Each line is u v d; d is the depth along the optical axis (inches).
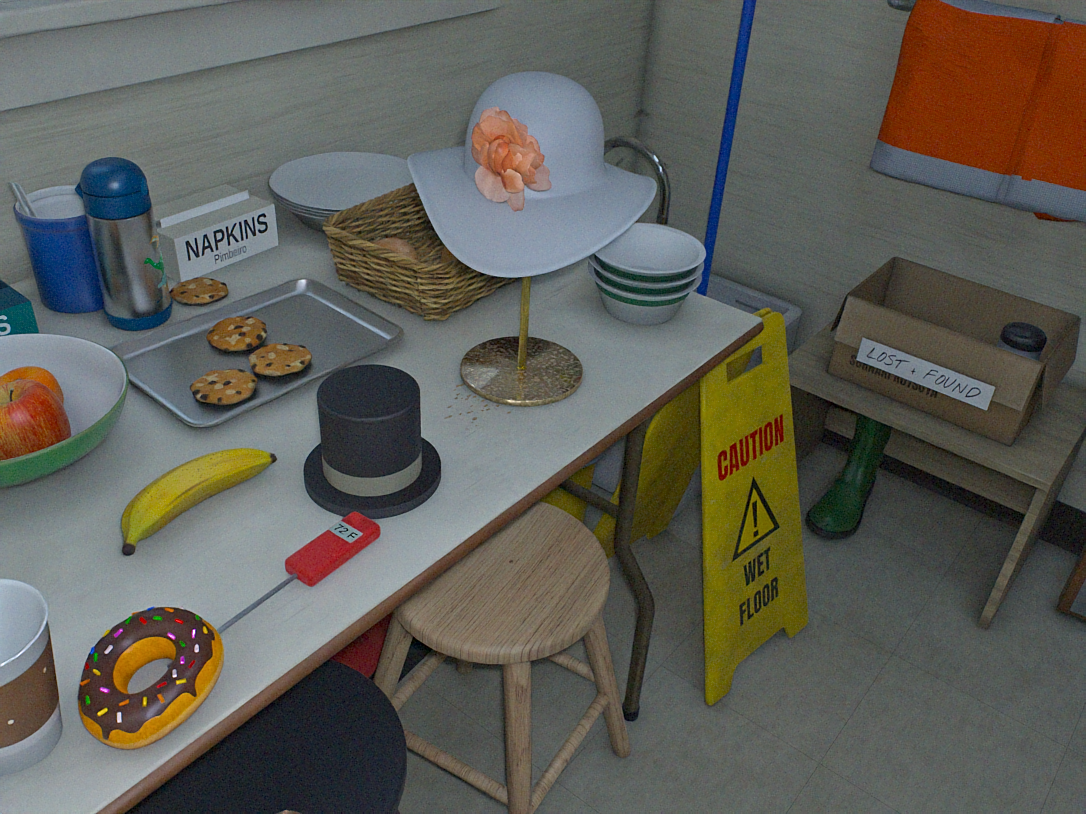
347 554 32.34
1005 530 81.43
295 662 29.04
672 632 69.84
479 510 35.21
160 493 32.91
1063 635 71.79
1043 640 71.26
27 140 46.29
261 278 49.08
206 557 32.44
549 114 34.48
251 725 40.67
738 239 87.43
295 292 47.76
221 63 52.10
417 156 39.09
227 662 28.86
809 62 76.66
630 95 85.82
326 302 47.20
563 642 45.80
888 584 75.23
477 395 41.41
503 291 49.41
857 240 80.30
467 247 34.96
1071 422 69.77
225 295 47.12
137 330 44.07
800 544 67.86
